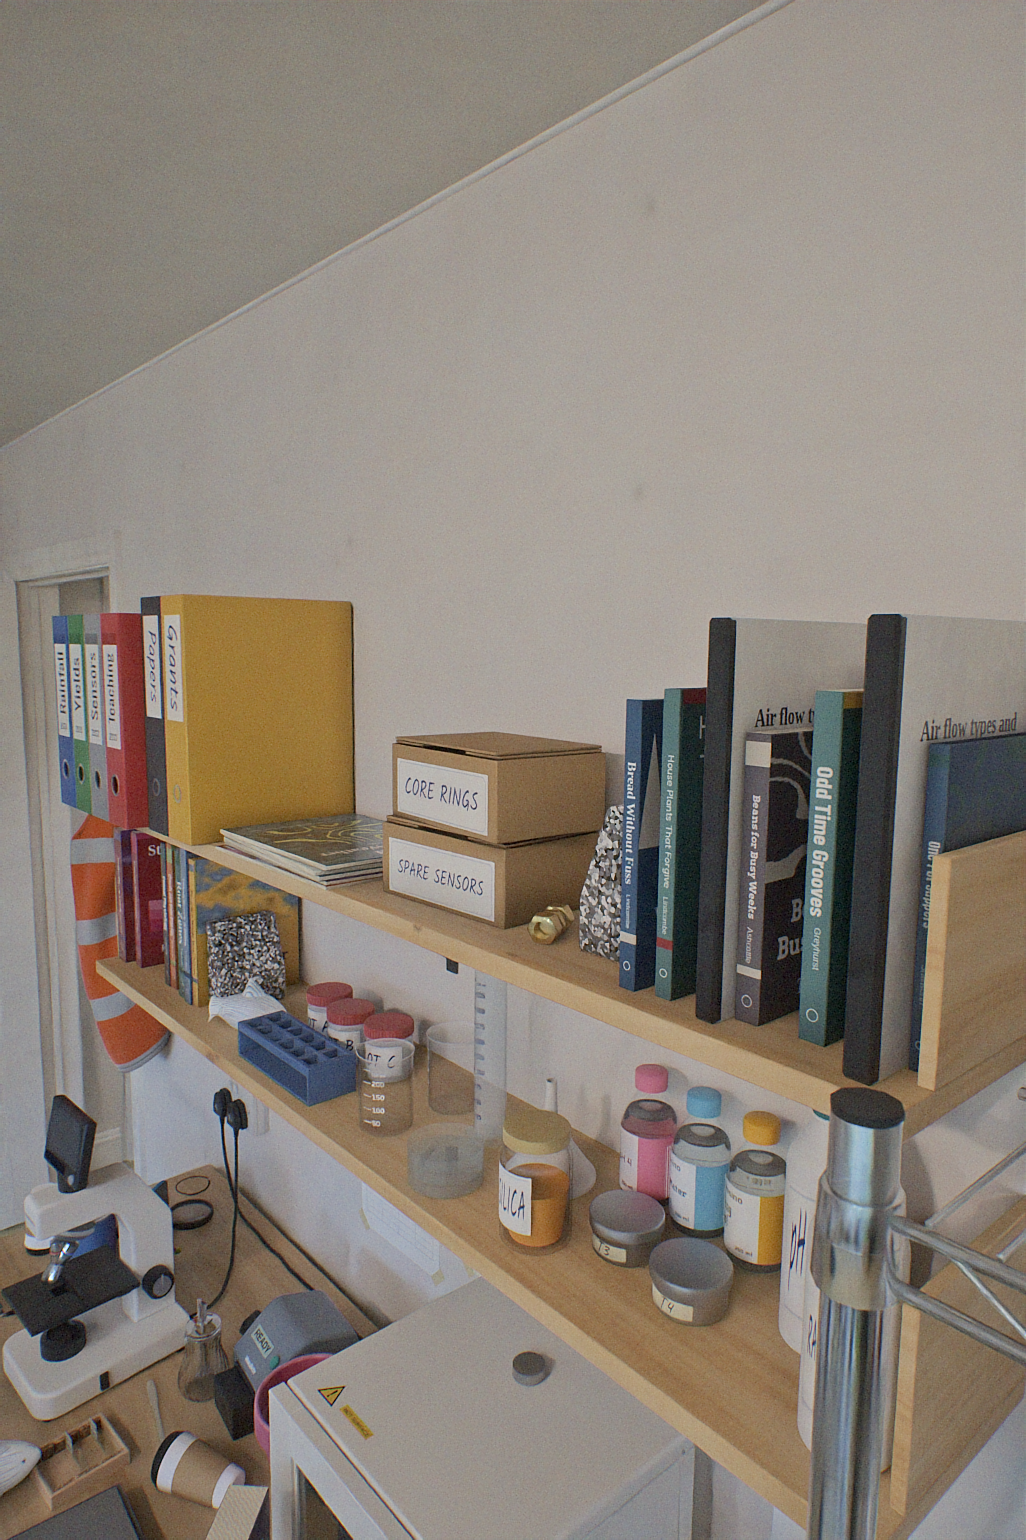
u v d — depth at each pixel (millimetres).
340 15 870
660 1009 738
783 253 861
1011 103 710
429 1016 1377
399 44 912
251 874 1232
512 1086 1245
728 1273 834
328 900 1086
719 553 938
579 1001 786
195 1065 2063
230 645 1322
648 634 1014
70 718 1591
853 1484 352
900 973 621
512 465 1154
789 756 695
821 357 841
